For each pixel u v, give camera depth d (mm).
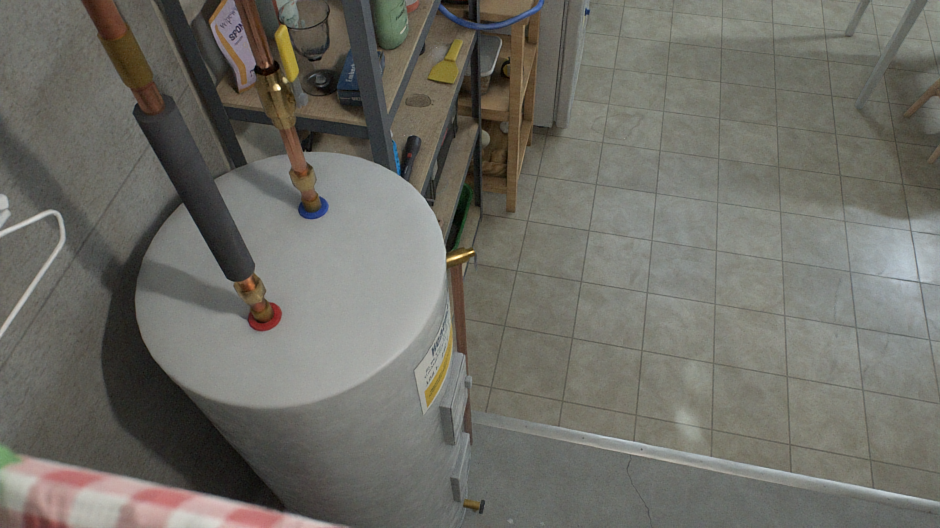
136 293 1008
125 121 1048
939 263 2434
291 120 917
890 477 2016
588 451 2079
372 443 1095
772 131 2815
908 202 2592
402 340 953
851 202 2598
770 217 2566
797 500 1985
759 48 3108
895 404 2142
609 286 2409
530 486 2024
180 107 1180
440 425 1287
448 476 1533
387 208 1079
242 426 986
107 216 1043
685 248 2494
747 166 2710
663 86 2980
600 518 1968
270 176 1122
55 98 906
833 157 2728
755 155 2742
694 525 1952
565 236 2536
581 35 2593
